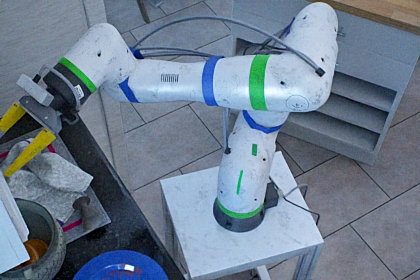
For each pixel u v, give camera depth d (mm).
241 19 2563
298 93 1271
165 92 1402
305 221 1789
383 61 2376
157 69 1401
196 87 1366
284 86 1277
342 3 2249
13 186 1766
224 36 3493
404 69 2357
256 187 1607
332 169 2940
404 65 2343
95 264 1607
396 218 2775
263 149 1646
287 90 1277
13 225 1060
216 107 3181
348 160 2969
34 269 1473
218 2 3666
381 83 2464
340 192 2862
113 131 2344
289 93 1278
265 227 1779
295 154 2996
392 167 2941
